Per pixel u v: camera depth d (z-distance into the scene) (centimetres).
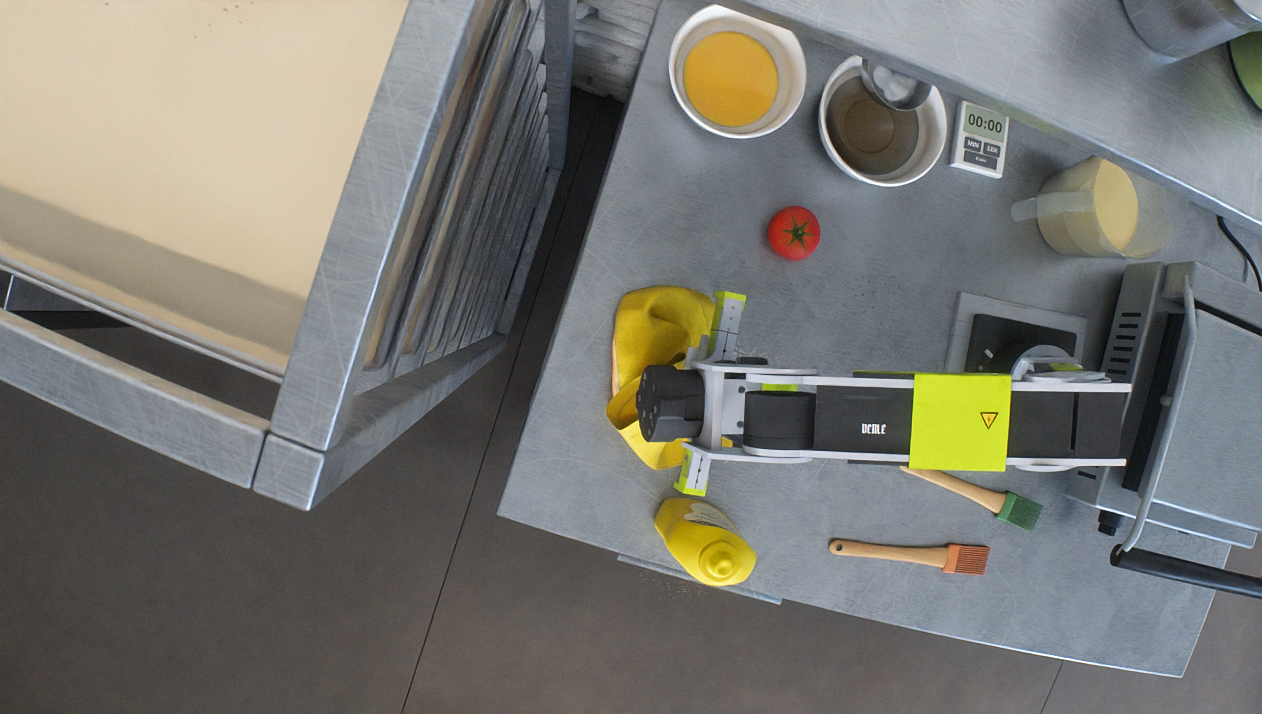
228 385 197.3
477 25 67.8
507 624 194.7
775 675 194.1
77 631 194.1
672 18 110.2
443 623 194.7
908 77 101.8
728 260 108.7
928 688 193.7
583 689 194.0
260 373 49.8
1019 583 106.6
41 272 51.2
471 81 67.5
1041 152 109.5
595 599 195.1
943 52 46.2
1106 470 97.3
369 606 194.9
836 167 109.3
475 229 97.4
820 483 107.4
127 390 36.3
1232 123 46.1
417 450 196.7
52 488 195.9
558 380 108.0
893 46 46.2
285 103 51.7
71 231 51.4
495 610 194.9
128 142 51.6
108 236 51.3
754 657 194.3
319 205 51.4
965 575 106.7
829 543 107.0
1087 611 106.3
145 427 36.3
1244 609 194.0
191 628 194.4
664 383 77.1
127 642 194.0
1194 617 106.1
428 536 195.7
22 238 51.3
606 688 194.0
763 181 109.2
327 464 37.2
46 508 195.6
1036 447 64.4
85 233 51.4
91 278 51.2
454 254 81.1
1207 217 109.1
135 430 36.2
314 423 36.3
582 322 108.3
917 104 99.2
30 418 196.7
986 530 107.0
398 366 82.4
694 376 78.1
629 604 195.0
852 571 106.8
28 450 196.3
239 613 194.6
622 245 108.8
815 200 109.1
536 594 195.1
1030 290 108.6
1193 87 46.2
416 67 37.0
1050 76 46.2
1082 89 46.1
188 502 195.9
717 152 109.4
